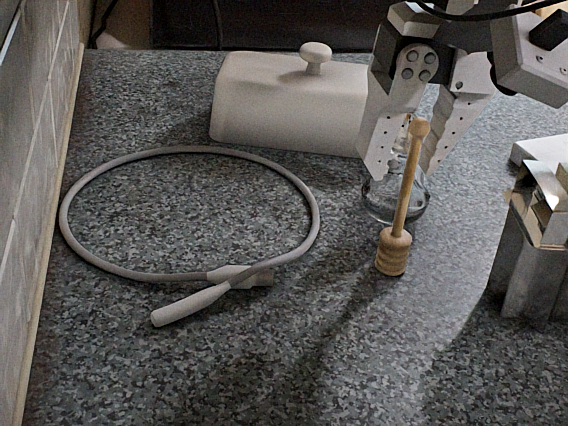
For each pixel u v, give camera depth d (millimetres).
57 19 535
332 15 917
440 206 541
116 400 362
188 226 489
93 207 496
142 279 434
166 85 667
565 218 391
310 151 586
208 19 888
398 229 454
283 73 584
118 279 437
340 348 407
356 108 568
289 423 360
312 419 364
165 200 512
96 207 497
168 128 600
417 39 379
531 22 315
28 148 397
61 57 555
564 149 601
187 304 411
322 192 541
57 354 383
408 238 459
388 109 396
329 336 414
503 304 437
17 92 364
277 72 584
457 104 408
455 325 432
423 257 486
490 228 523
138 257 456
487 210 542
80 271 440
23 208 378
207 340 402
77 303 416
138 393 367
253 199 524
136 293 428
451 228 518
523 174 440
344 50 978
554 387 398
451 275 472
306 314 428
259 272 440
